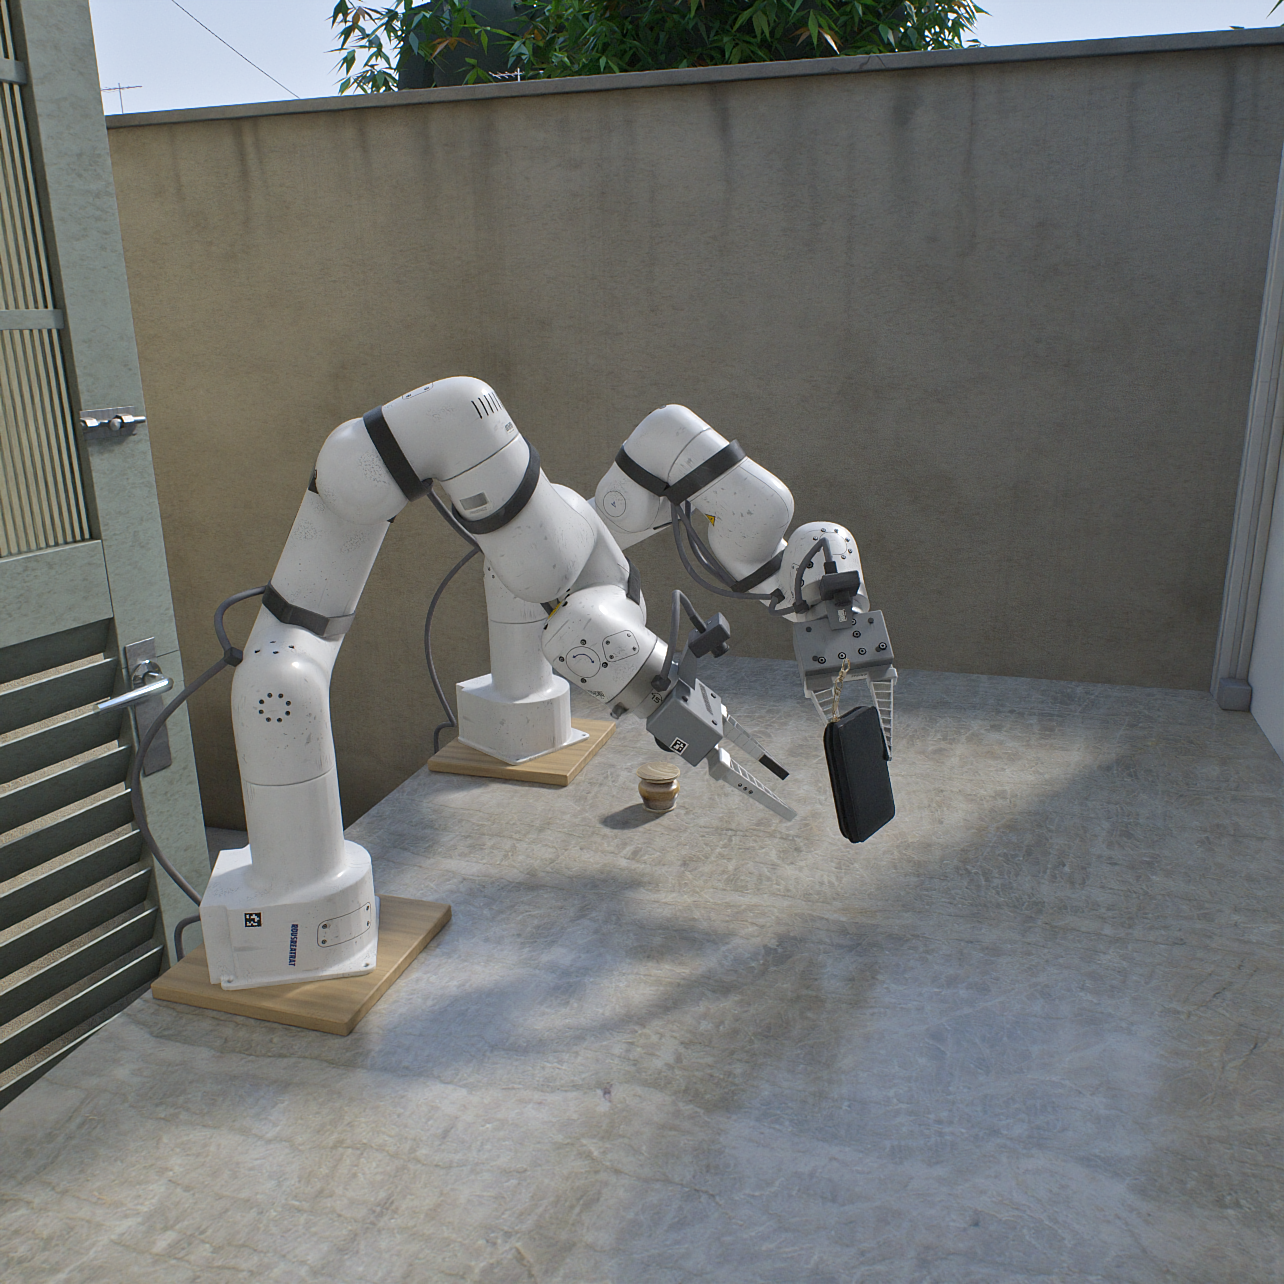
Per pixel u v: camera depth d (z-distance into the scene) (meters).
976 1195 0.724
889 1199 0.722
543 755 1.417
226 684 3.160
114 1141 0.784
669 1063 0.858
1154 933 1.022
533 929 1.048
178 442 2.977
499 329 2.644
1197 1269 0.664
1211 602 2.381
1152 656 2.446
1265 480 1.518
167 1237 0.701
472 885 1.130
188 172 2.749
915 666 2.599
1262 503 1.527
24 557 1.270
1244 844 1.186
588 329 2.586
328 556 1.003
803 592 1.143
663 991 0.949
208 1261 0.682
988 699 1.637
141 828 0.978
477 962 0.996
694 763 0.969
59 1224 0.711
